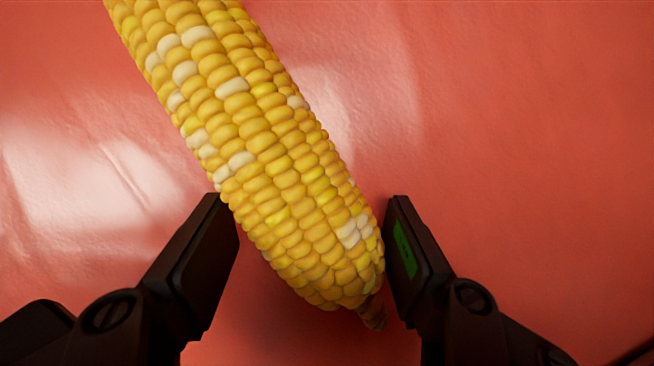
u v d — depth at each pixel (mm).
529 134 120
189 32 62
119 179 108
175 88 67
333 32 105
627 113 123
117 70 101
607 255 136
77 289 114
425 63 111
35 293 113
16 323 61
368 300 95
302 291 80
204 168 77
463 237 127
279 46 105
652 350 148
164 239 114
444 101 114
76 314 116
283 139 71
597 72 118
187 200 112
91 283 114
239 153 67
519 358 52
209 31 64
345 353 132
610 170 127
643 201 132
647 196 132
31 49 97
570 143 123
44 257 111
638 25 116
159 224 113
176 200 111
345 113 111
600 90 120
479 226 126
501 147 120
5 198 105
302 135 73
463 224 125
